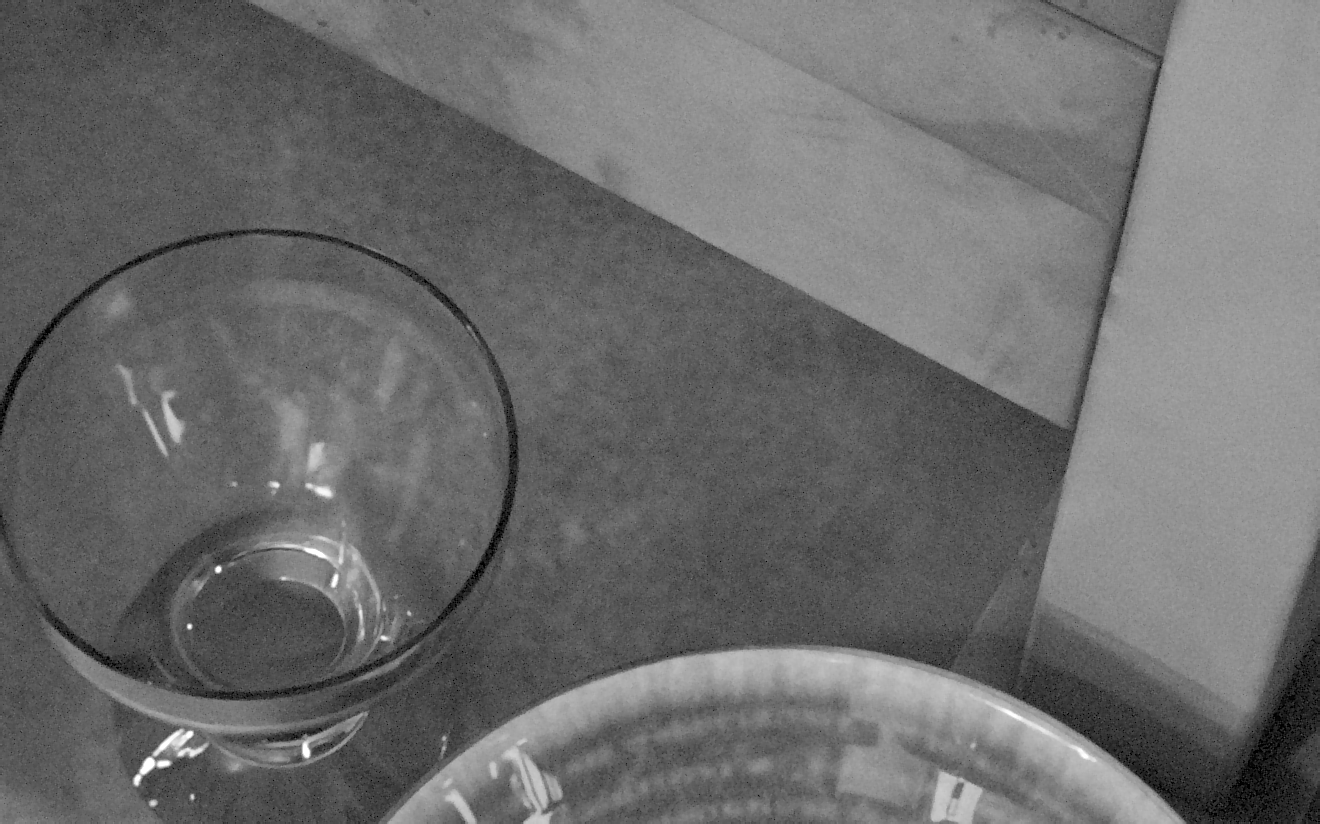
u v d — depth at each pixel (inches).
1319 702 29.12
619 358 30.96
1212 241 23.04
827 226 26.21
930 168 24.98
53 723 28.88
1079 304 25.19
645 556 29.89
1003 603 29.54
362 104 32.37
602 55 26.19
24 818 28.41
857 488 30.32
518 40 26.66
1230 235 22.89
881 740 26.70
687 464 30.40
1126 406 24.93
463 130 32.25
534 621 29.52
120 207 31.67
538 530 30.00
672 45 25.61
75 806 28.48
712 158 26.39
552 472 30.31
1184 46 21.78
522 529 30.00
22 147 31.99
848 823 26.91
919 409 30.77
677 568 29.84
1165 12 22.91
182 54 32.62
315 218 31.67
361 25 27.72
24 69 32.47
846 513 30.18
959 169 24.80
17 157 31.93
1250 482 24.78
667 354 31.00
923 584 29.83
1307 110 21.59
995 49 23.40
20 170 31.86
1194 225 23.02
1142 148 23.41
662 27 25.51
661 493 30.23
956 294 25.94
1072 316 25.34
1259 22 21.25
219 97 32.37
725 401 30.76
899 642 29.52
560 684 29.21
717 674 26.55
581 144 27.23
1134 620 26.94
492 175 31.99
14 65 32.49
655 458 30.42
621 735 26.53
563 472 30.32
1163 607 26.59
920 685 26.51
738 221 26.81
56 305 31.08
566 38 26.29
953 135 24.34
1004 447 30.59
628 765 26.62
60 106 32.26
